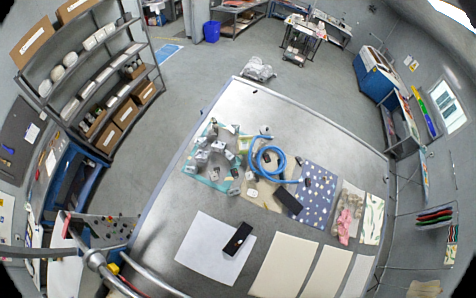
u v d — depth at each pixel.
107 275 0.206
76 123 1.223
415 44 1.379
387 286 0.782
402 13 1.242
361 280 0.530
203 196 0.787
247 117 1.039
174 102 2.213
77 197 1.203
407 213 1.319
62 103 0.906
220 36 3.301
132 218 1.042
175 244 0.650
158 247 0.626
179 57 2.768
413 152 1.617
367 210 0.792
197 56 2.805
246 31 3.577
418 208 1.090
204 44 3.058
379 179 0.914
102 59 1.245
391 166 2.088
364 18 2.851
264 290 0.563
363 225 0.740
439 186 0.736
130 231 0.766
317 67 3.111
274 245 0.693
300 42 3.677
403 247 1.015
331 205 0.808
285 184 0.854
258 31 3.661
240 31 3.542
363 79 2.801
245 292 0.555
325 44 4.028
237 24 3.419
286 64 2.951
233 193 0.804
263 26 3.921
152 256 0.595
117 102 1.479
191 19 2.483
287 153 0.946
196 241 0.673
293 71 2.860
